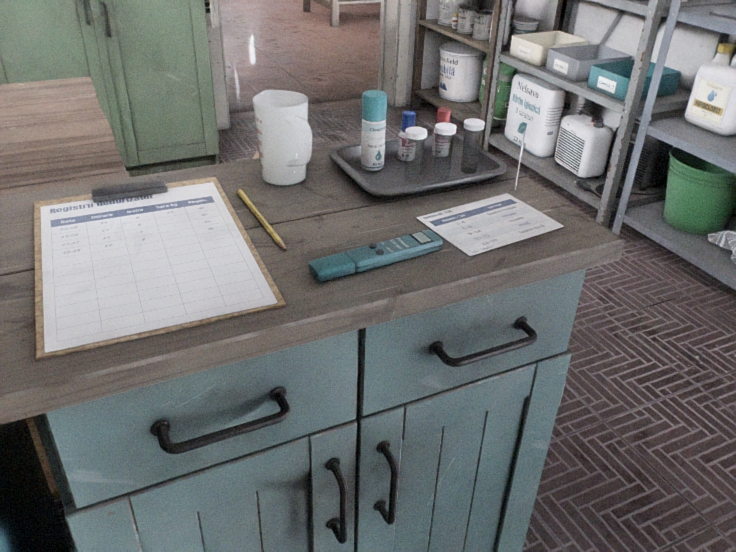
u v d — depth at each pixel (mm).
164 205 811
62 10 2393
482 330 780
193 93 2748
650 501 1510
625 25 2786
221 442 686
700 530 1448
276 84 4126
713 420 1737
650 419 1733
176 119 2771
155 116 2727
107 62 2535
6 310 627
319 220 799
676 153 2409
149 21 2537
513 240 768
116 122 2660
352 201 846
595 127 2656
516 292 772
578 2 2999
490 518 1029
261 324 620
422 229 788
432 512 949
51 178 1016
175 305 634
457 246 753
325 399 722
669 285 2289
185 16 2585
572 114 2929
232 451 699
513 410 906
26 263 698
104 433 614
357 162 948
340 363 704
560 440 1660
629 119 2362
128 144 2729
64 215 781
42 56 2439
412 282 689
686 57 2553
